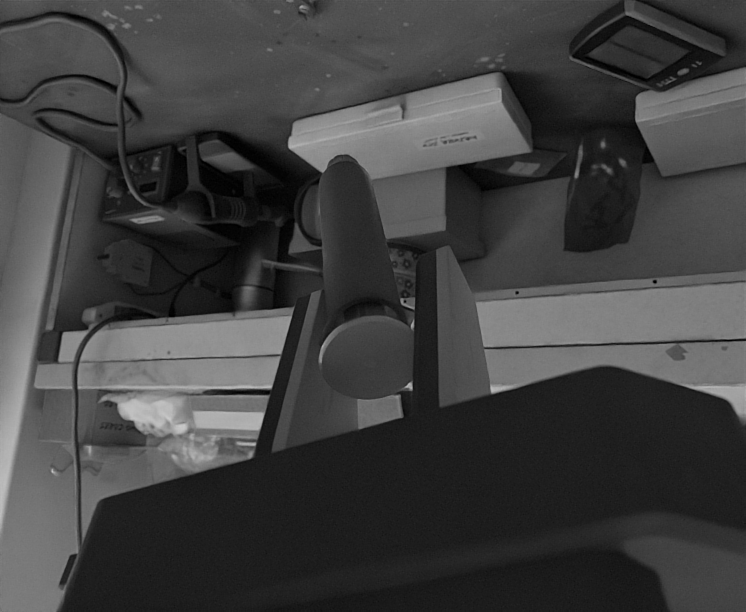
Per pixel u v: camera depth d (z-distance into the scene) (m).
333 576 0.083
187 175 0.858
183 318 0.693
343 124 0.725
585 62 0.594
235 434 0.644
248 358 0.627
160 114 0.770
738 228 0.746
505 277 0.886
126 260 0.896
